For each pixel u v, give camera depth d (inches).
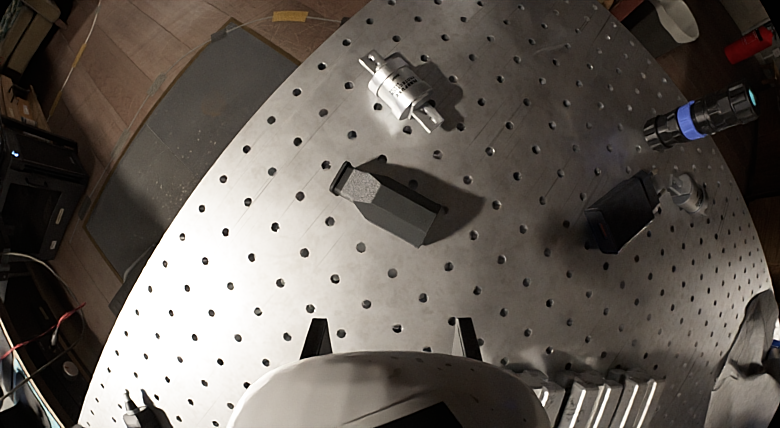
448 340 8.26
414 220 7.01
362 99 8.49
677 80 42.55
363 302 8.70
